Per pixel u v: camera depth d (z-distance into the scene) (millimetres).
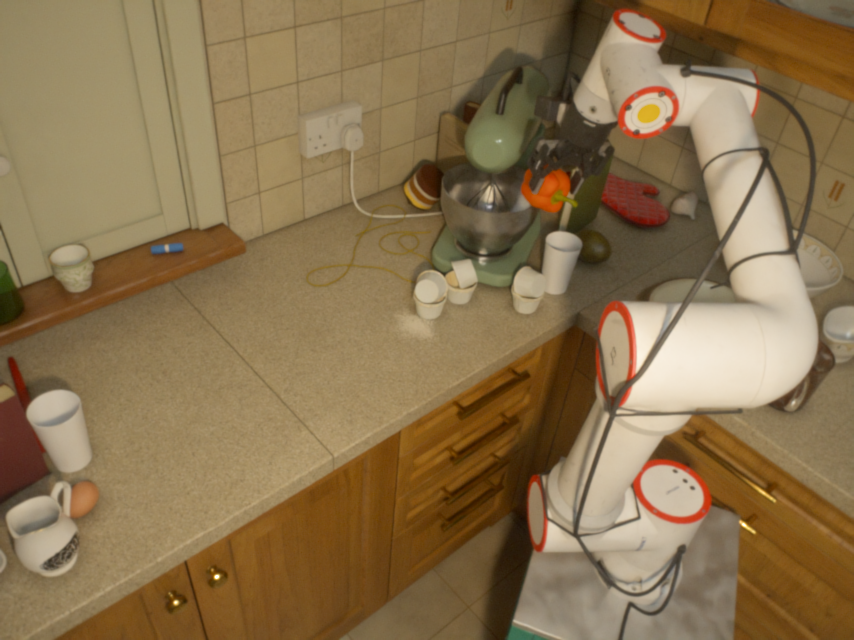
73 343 1358
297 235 1668
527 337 1458
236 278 1535
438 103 1801
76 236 1379
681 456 1526
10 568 1016
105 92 1267
